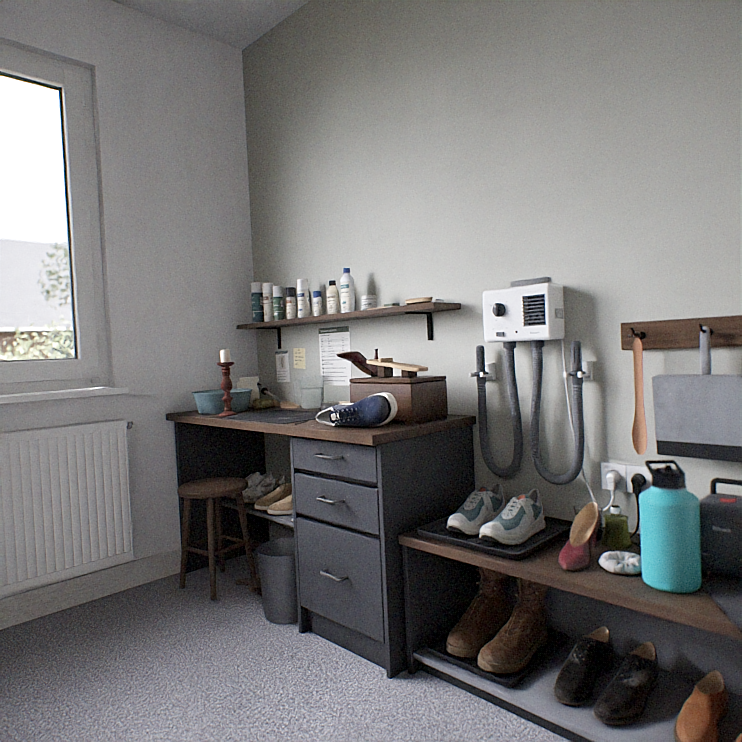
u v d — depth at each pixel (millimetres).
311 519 2093
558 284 1799
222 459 2859
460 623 1813
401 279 2311
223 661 1920
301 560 2061
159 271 2696
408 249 2277
